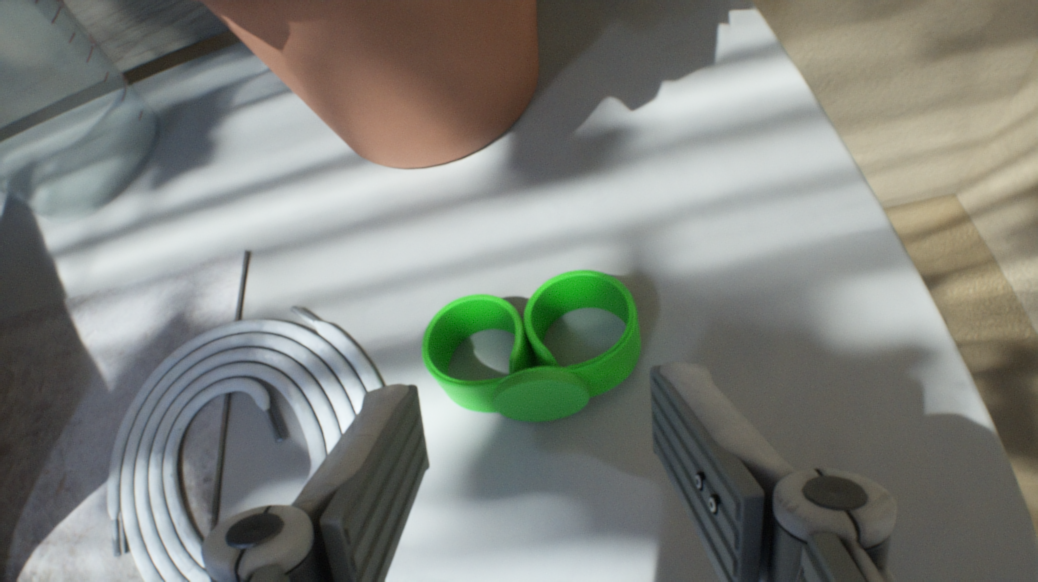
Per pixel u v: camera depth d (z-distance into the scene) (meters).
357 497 0.095
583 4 0.300
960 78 0.529
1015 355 0.647
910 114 0.573
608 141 0.248
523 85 0.254
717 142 0.233
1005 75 0.525
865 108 0.562
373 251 0.251
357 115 0.230
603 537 0.172
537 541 0.177
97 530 0.214
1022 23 0.463
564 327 0.210
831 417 0.172
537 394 0.176
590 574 0.168
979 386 0.737
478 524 0.184
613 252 0.220
